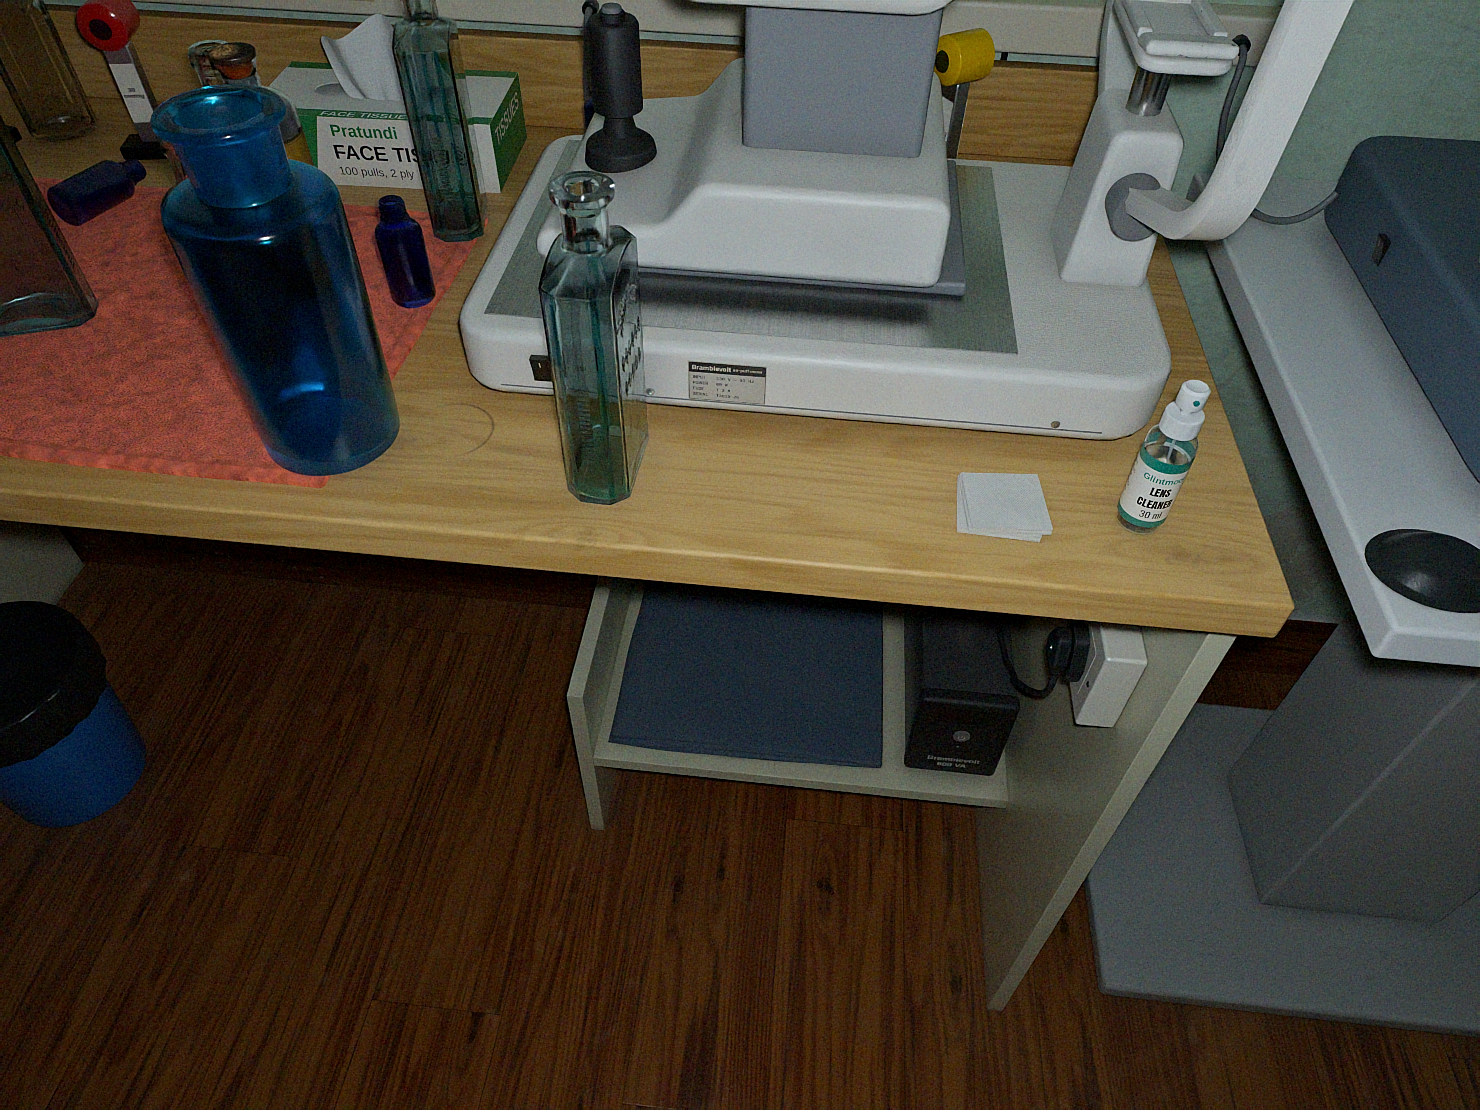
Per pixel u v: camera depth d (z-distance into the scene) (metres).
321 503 0.610
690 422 0.668
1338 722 1.070
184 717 1.397
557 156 0.791
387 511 0.606
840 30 0.584
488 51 0.918
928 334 0.632
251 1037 1.115
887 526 0.604
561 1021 1.131
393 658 1.473
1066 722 0.932
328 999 1.144
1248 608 0.571
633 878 1.248
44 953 1.174
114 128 0.948
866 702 1.212
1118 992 1.145
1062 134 0.917
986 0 0.851
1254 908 1.204
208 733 1.381
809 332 0.632
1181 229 0.529
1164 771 1.330
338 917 1.208
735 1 0.541
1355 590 0.598
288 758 1.356
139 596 1.545
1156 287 0.790
